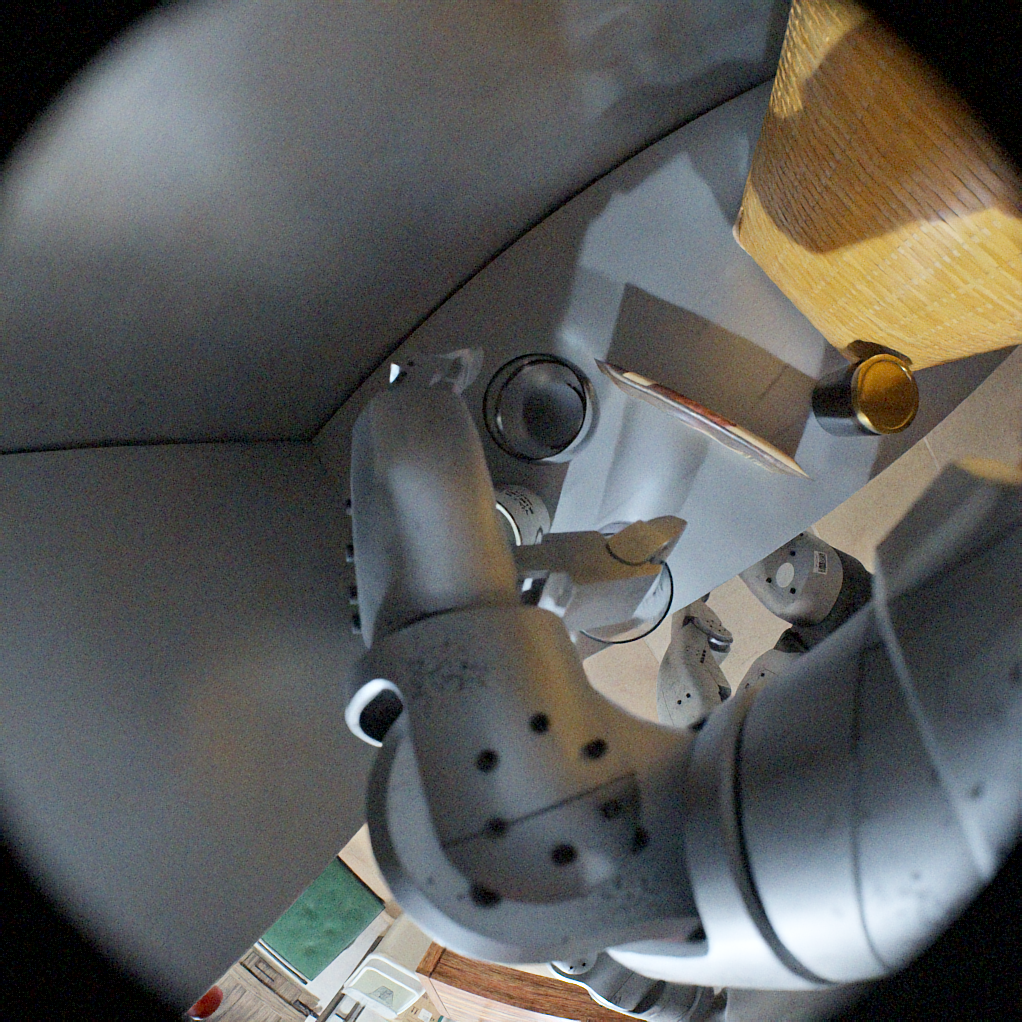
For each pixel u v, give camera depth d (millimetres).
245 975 989
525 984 579
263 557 313
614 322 326
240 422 337
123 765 135
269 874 159
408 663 68
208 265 179
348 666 323
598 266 322
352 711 74
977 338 119
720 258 286
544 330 347
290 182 168
